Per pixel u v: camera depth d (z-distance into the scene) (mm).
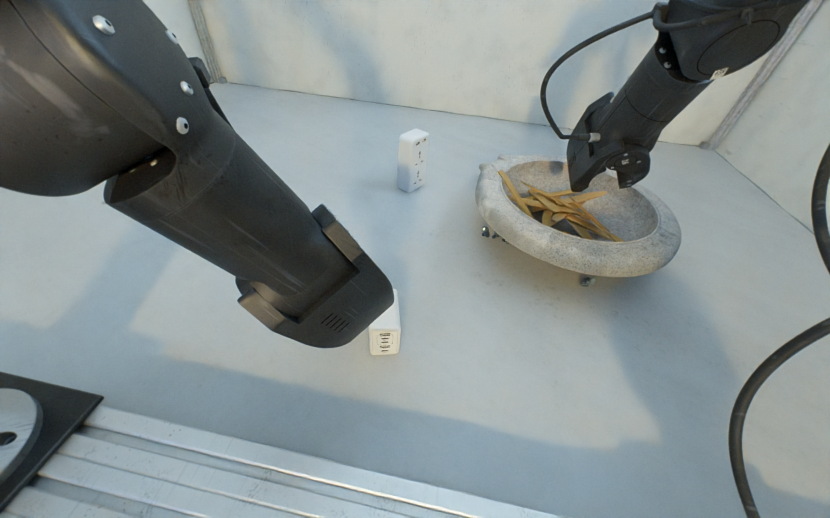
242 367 381
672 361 428
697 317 488
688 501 314
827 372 433
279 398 358
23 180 119
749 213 726
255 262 186
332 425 341
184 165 137
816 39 750
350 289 243
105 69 102
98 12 104
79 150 117
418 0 898
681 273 560
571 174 475
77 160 120
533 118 1042
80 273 467
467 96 1033
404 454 326
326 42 1007
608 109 386
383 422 347
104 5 107
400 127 951
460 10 897
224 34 1043
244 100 1023
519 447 338
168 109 120
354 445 329
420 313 457
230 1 982
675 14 282
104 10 106
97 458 272
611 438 352
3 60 96
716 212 719
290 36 1014
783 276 573
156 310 430
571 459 334
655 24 277
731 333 470
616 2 828
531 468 325
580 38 888
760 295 533
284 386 368
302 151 795
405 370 393
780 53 819
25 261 477
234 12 999
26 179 119
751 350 450
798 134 752
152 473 267
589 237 543
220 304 445
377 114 1015
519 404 372
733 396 398
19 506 246
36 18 93
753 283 554
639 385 400
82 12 99
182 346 395
